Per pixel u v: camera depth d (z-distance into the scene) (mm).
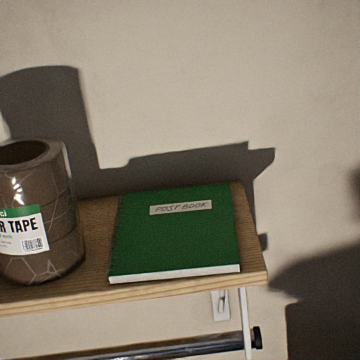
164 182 982
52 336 1091
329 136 962
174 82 917
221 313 1079
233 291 1069
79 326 1085
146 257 805
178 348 860
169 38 891
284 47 903
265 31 893
